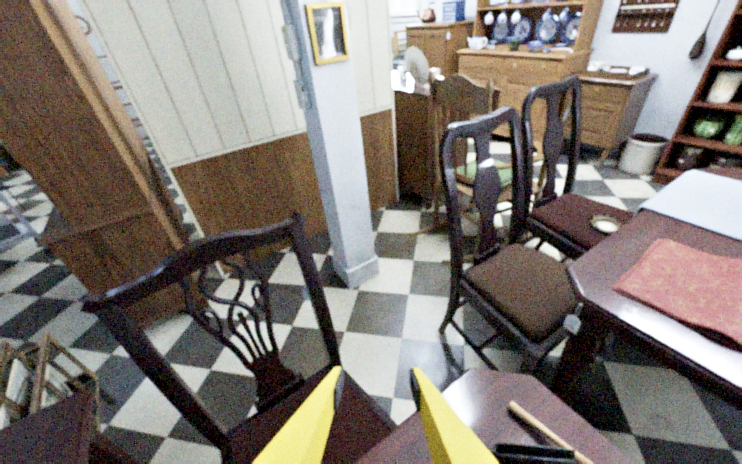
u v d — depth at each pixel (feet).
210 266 7.213
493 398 1.936
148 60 4.633
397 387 4.569
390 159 8.052
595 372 4.504
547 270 4.040
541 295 3.718
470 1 12.117
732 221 3.059
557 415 1.829
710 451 3.650
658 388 4.257
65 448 2.345
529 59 9.622
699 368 2.003
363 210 5.531
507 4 10.793
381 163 7.948
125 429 4.411
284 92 5.888
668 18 7.886
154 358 2.237
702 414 3.962
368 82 6.742
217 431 2.693
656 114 8.836
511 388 1.975
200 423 2.568
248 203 6.483
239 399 4.623
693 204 3.337
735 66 7.252
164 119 5.061
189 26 4.715
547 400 1.900
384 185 8.343
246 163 6.093
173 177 5.505
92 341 5.732
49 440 2.402
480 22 11.372
